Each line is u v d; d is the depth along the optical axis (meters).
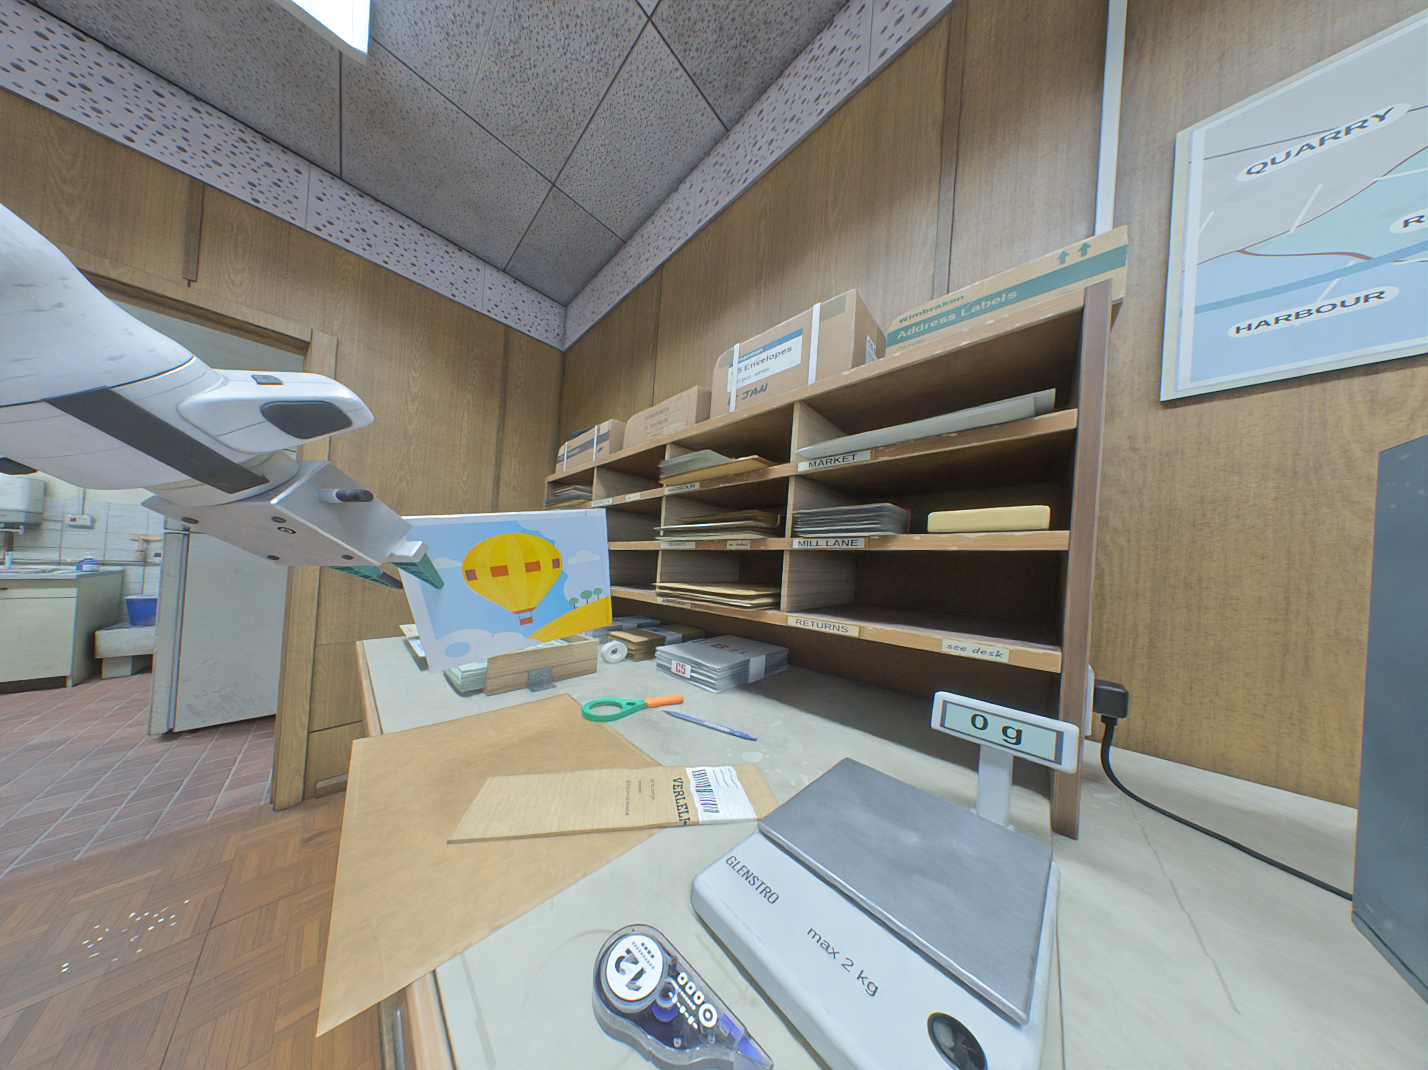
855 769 0.325
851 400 0.499
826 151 0.791
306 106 0.977
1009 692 0.519
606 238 1.343
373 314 1.245
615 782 0.332
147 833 1.022
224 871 0.912
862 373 0.429
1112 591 0.464
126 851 0.960
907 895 0.201
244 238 1.041
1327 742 0.359
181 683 1.529
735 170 0.969
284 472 0.200
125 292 0.932
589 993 0.175
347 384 1.207
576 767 0.362
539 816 0.288
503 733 0.426
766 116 0.902
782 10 0.776
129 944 0.739
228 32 0.841
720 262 1.008
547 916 0.212
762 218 0.909
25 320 0.118
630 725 0.460
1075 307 0.305
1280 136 0.391
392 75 0.905
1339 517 0.361
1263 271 0.394
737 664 0.616
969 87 0.607
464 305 1.432
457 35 0.832
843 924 0.192
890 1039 0.146
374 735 0.410
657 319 1.199
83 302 0.129
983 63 0.594
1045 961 0.179
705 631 0.893
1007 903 0.198
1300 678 0.371
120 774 1.275
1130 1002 0.180
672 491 0.666
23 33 0.803
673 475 0.618
